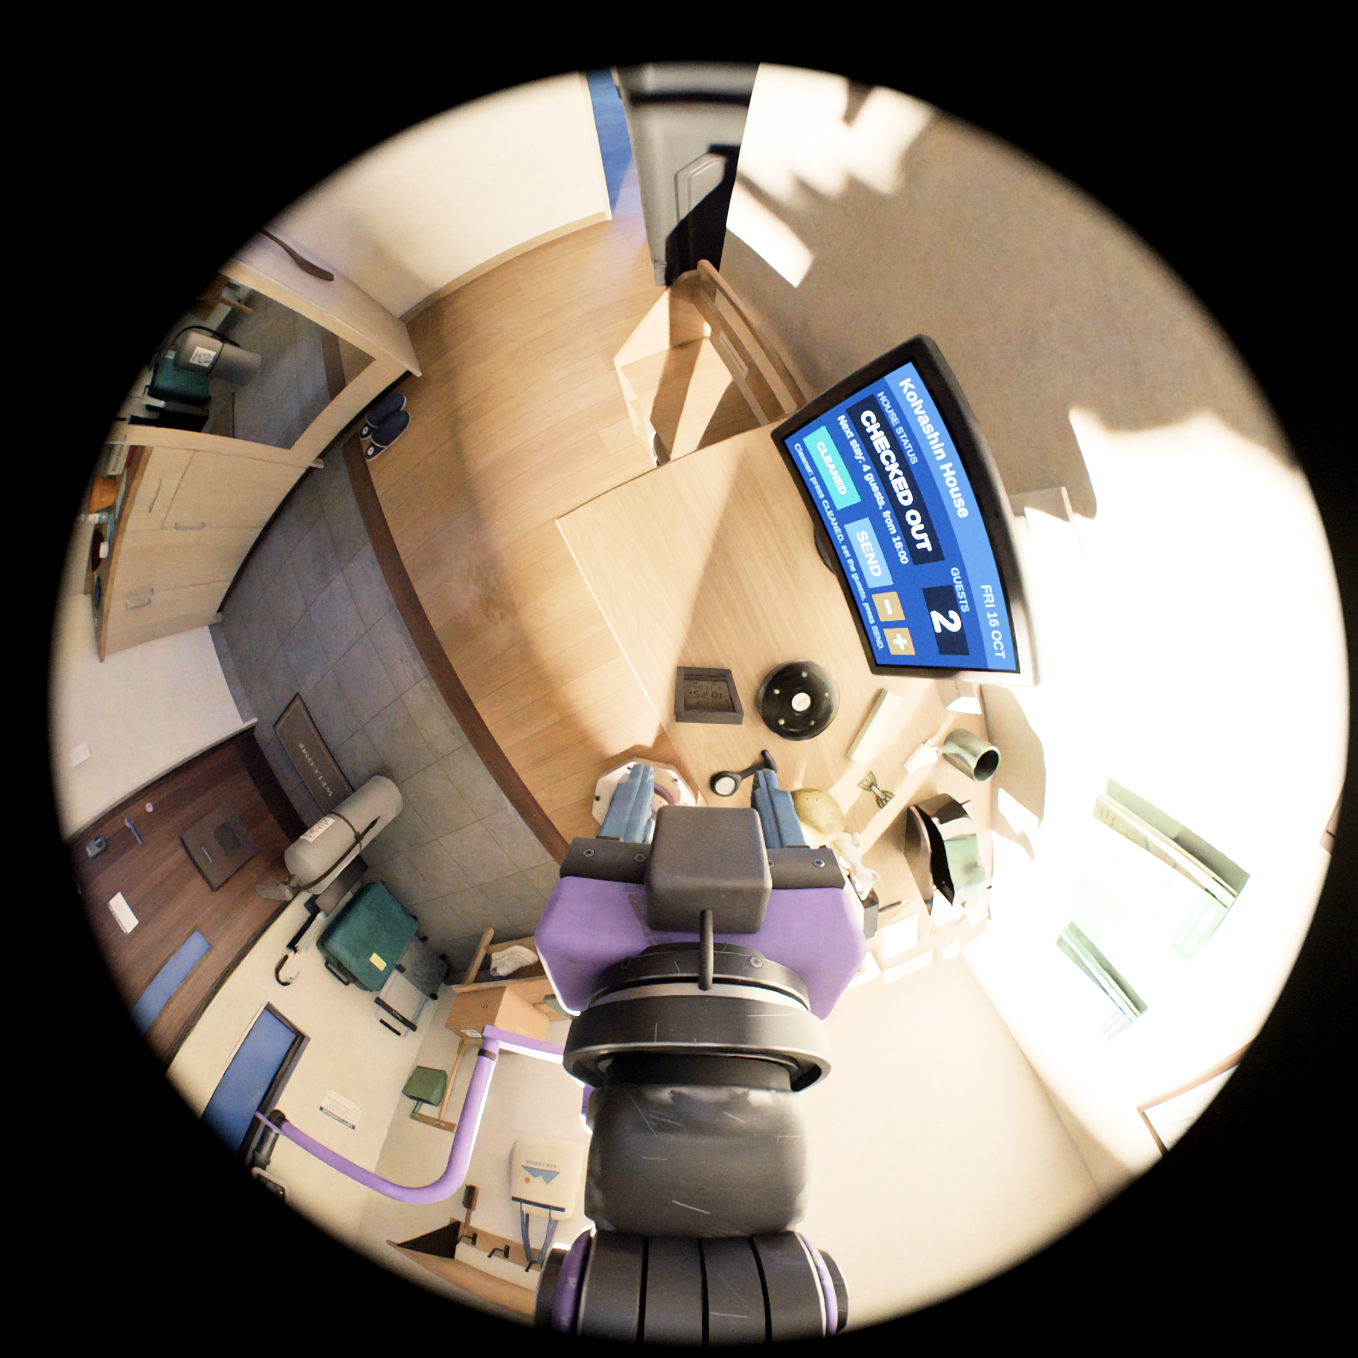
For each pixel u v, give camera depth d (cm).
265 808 114.7
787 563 40.9
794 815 16.7
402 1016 118.1
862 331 28.8
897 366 16.7
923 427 18.5
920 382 16.4
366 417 81.4
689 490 38.0
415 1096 81.7
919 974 91.5
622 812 16.3
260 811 110.8
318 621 109.5
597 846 12.7
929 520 22.8
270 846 109.2
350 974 104.8
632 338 52.0
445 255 50.6
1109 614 20.6
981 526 19.5
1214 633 9.7
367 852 144.8
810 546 40.4
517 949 142.5
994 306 13.0
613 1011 6.5
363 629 113.0
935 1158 35.2
